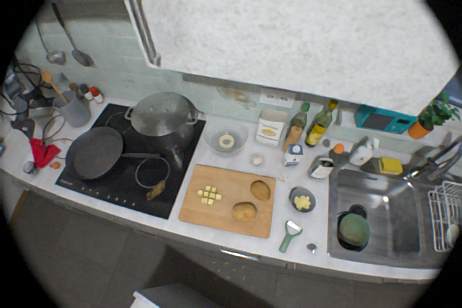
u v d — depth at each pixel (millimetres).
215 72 432
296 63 371
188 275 1464
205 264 1508
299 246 768
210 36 364
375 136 960
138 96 1123
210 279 1454
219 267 1498
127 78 1017
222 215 807
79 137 959
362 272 713
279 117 912
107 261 1489
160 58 431
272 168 941
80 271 1434
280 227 806
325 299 1378
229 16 326
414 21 254
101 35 817
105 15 730
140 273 1457
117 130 1036
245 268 1497
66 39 864
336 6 275
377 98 388
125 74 995
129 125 1054
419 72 317
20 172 903
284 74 398
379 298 1358
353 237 927
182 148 961
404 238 857
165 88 1021
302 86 411
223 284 1437
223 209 819
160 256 1528
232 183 877
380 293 1377
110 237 1586
